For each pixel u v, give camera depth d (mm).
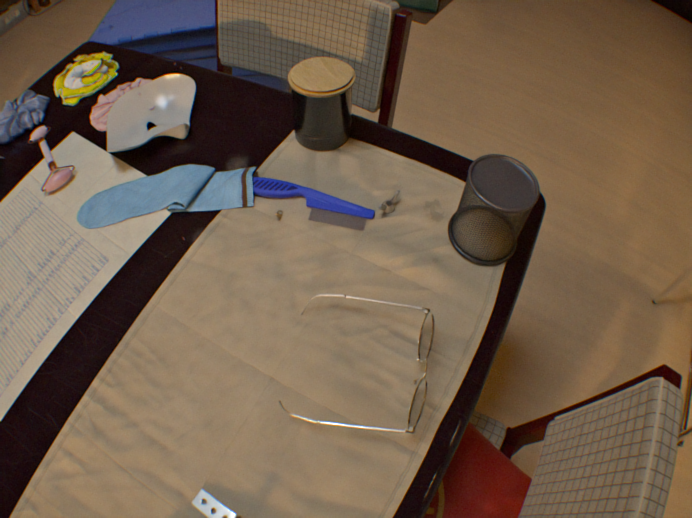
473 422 696
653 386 384
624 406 419
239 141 641
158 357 463
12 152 639
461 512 537
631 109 1693
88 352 460
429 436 429
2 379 429
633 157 1516
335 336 485
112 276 515
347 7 774
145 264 526
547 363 1077
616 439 401
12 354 448
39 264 519
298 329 488
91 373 447
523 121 1572
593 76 1805
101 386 439
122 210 566
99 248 536
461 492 552
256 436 424
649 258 1262
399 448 422
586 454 440
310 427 431
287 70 937
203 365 461
